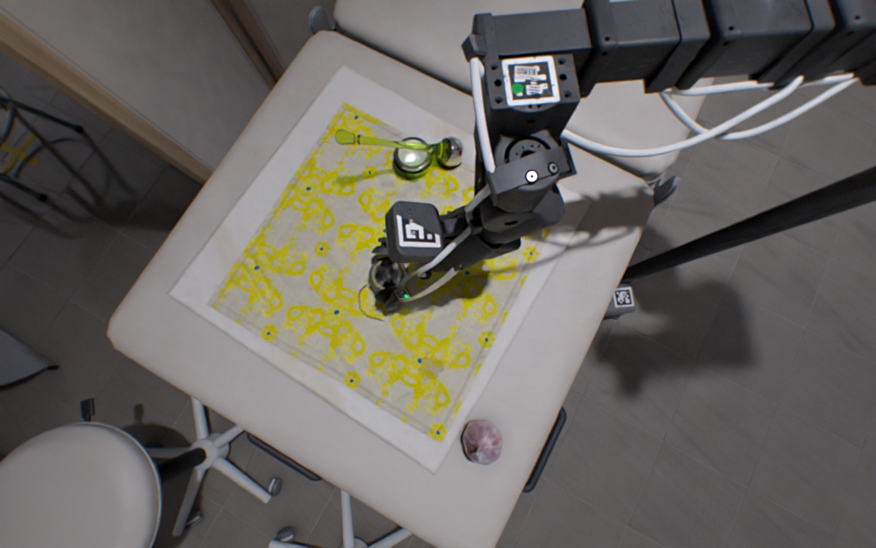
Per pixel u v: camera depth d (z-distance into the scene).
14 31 0.406
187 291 0.531
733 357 1.189
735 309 1.218
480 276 0.531
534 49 0.215
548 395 0.502
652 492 1.117
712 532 1.095
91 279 1.253
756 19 0.213
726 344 1.197
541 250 0.538
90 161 1.335
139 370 1.195
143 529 0.649
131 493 0.648
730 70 0.241
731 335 1.203
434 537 0.474
